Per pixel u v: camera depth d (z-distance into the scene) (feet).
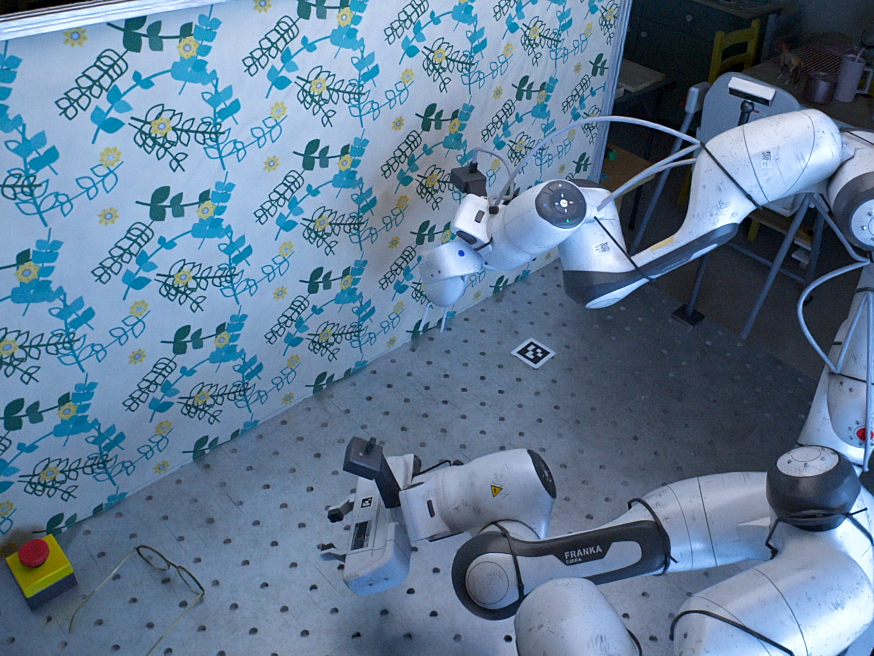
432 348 5.323
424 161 4.667
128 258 3.435
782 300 10.320
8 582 3.520
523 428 4.798
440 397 4.940
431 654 3.522
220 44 3.327
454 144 4.807
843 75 9.965
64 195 3.085
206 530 3.922
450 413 4.833
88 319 3.409
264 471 4.286
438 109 4.559
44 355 3.315
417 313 5.288
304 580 3.760
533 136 5.407
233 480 4.207
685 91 13.763
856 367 3.529
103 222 3.268
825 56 11.675
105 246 3.323
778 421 5.097
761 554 2.973
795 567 2.467
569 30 5.183
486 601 2.882
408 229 4.831
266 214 3.932
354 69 3.953
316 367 4.740
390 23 3.998
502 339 5.488
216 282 3.875
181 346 3.879
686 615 2.404
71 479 3.700
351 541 3.297
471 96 4.730
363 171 4.319
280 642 3.478
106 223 3.281
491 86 4.831
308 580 3.763
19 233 3.007
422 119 4.494
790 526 2.704
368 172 4.352
